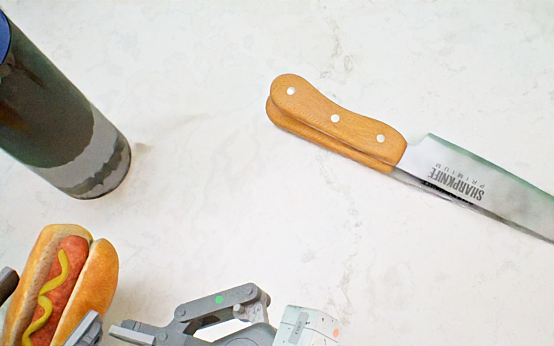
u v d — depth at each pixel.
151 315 0.612
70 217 0.646
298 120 0.628
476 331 0.590
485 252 0.610
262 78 0.676
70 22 0.710
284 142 0.654
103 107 0.678
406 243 0.617
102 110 0.677
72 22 0.710
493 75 0.661
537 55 0.665
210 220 0.636
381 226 0.623
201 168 0.652
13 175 0.662
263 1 0.703
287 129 0.644
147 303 0.616
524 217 0.603
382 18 0.688
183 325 0.506
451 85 0.661
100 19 0.709
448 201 0.626
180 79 0.682
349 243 0.620
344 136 0.615
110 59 0.694
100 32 0.704
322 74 0.673
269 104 0.646
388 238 0.620
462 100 0.655
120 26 0.705
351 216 0.628
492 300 0.597
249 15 0.699
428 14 0.686
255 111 0.666
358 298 0.605
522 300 0.595
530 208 0.605
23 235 0.643
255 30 0.693
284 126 0.642
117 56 0.695
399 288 0.605
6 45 0.460
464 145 0.642
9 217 0.650
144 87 0.682
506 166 0.633
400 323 0.596
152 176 0.653
